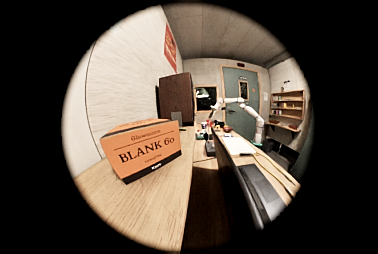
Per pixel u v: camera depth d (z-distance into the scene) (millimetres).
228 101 872
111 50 66
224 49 875
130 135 64
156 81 361
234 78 1086
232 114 1304
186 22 357
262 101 1085
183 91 332
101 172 58
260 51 554
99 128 97
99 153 92
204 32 535
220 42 708
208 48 924
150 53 244
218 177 245
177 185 69
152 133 85
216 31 479
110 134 52
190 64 1134
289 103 534
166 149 105
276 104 840
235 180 54
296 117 418
